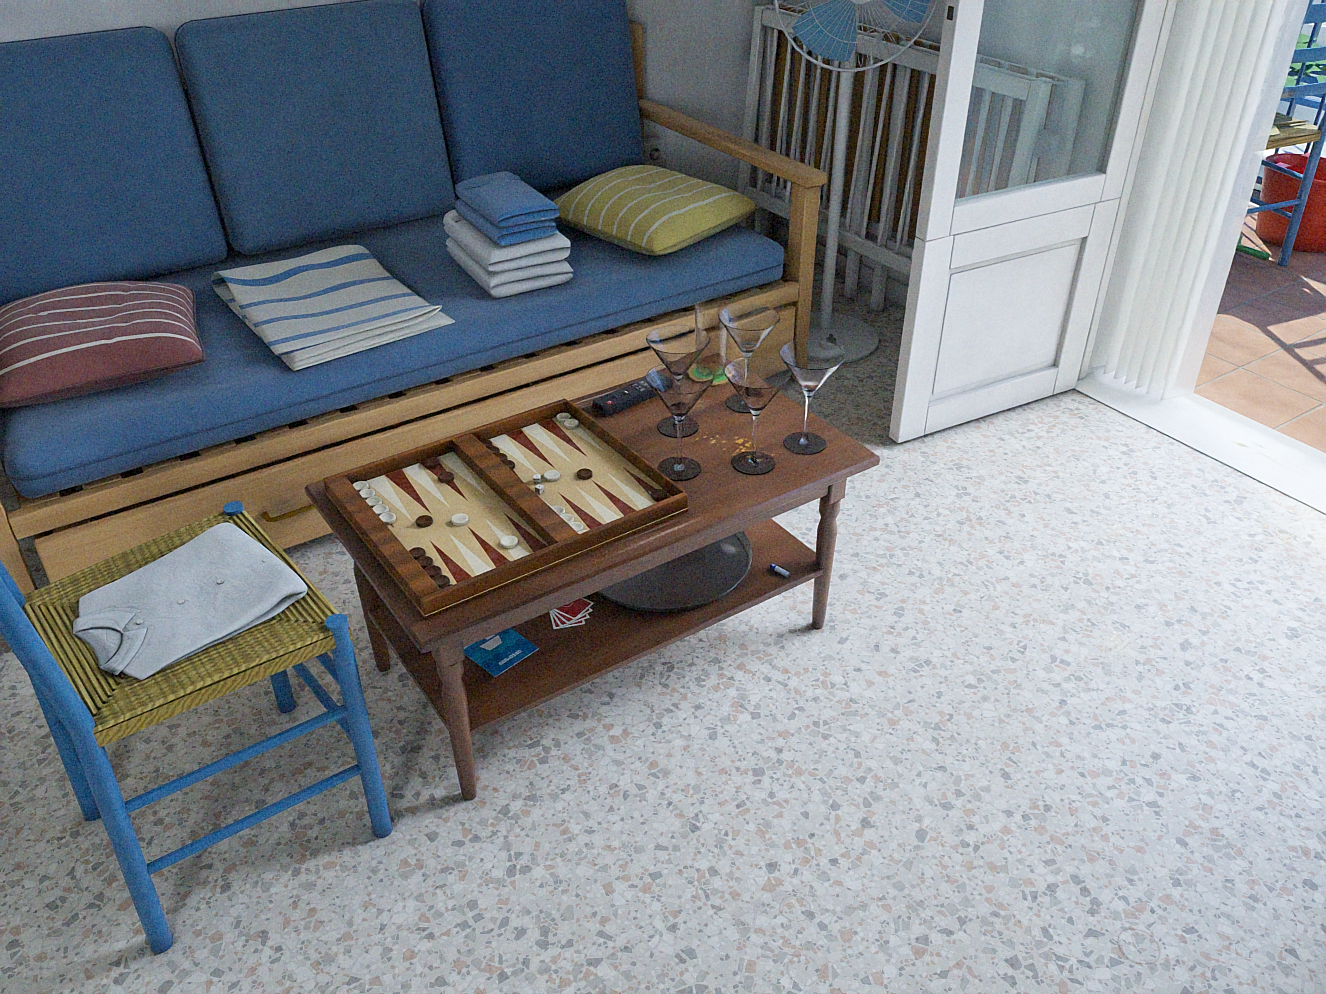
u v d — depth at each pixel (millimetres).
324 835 1829
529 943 1665
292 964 1637
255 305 2479
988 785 1915
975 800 1888
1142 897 1730
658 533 1812
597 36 3050
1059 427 2901
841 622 2266
